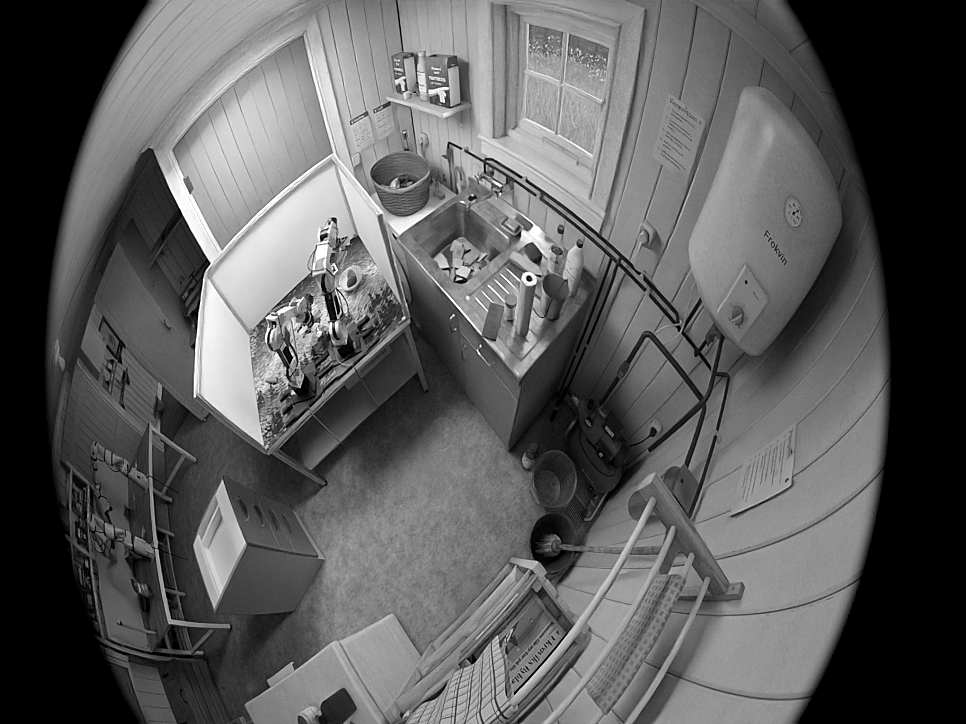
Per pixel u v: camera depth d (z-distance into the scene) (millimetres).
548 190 1164
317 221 1559
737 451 492
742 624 180
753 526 287
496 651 470
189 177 754
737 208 326
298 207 1402
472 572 1569
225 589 780
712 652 211
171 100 324
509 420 1483
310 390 1301
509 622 761
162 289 1257
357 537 1674
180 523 1565
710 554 299
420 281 1592
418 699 668
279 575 1179
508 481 1796
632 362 1247
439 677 707
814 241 143
